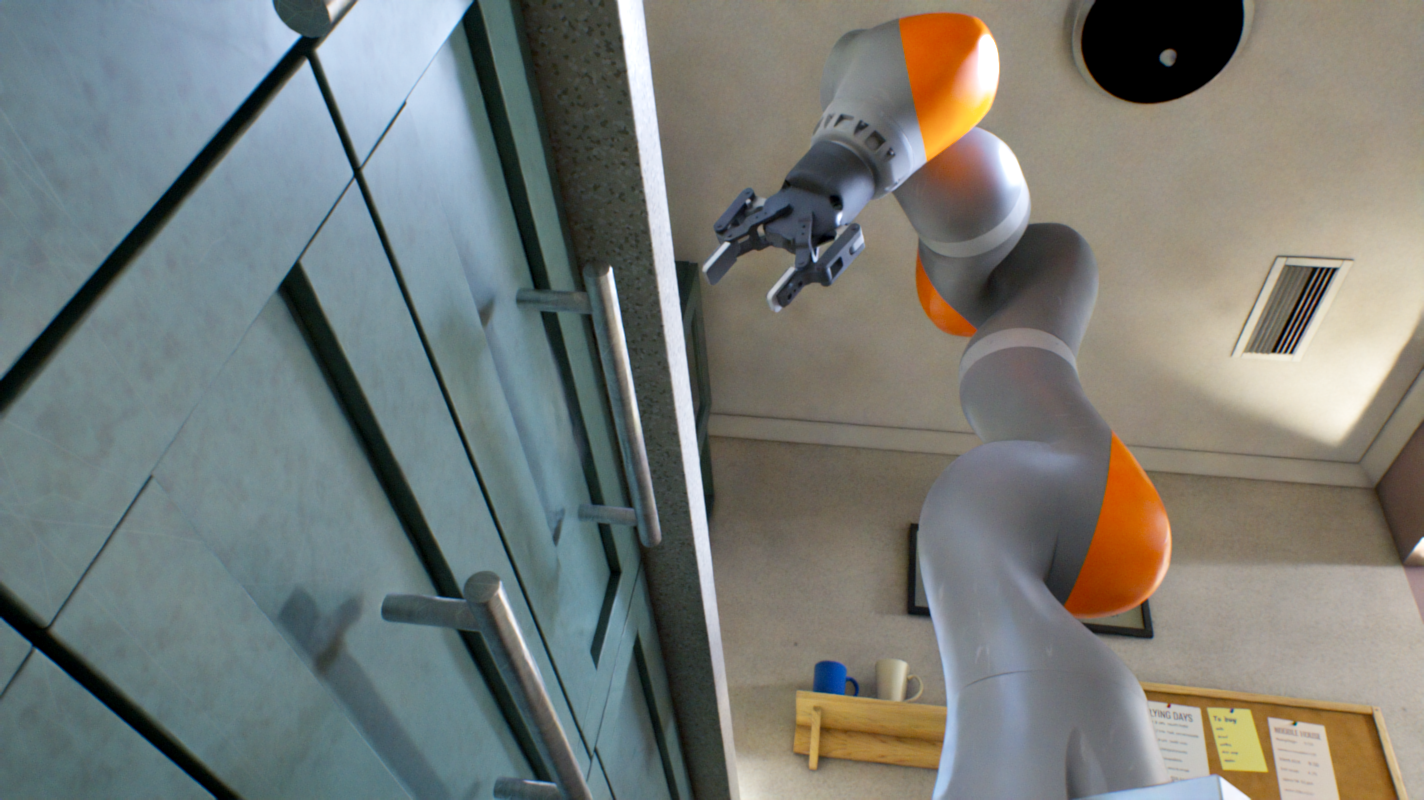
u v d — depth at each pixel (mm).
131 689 213
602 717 635
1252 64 1991
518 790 439
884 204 2370
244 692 254
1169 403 2730
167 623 223
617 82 432
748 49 2121
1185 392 2691
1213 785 544
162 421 217
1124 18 1854
